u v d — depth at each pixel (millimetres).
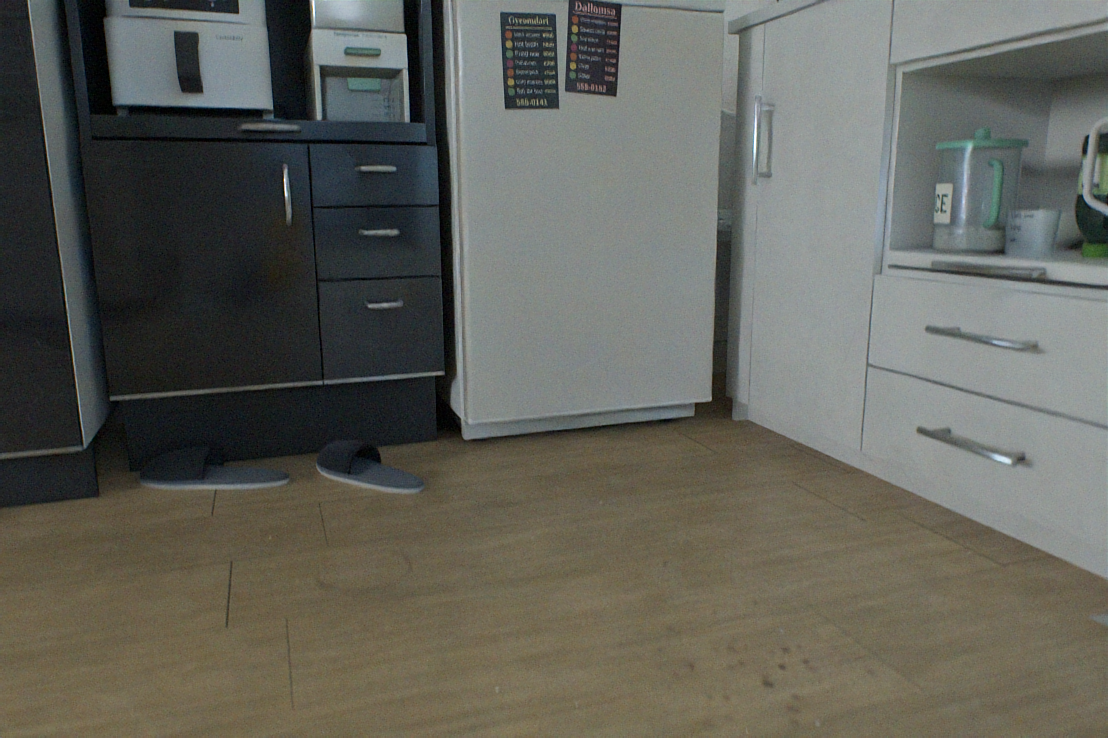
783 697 809
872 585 1043
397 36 1494
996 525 1214
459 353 1589
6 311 1222
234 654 893
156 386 1431
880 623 949
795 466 1509
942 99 1321
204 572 1092
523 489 1398
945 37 1177
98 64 1450
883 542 1173
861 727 763
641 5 1519
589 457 1570
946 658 876
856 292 1393
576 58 1490
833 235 1438
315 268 1503
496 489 1399
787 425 1692
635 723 771
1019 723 767
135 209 1369
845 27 1371
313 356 1512
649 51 1536
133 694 821
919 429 1221
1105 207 1062
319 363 1518
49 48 1274
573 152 1523
